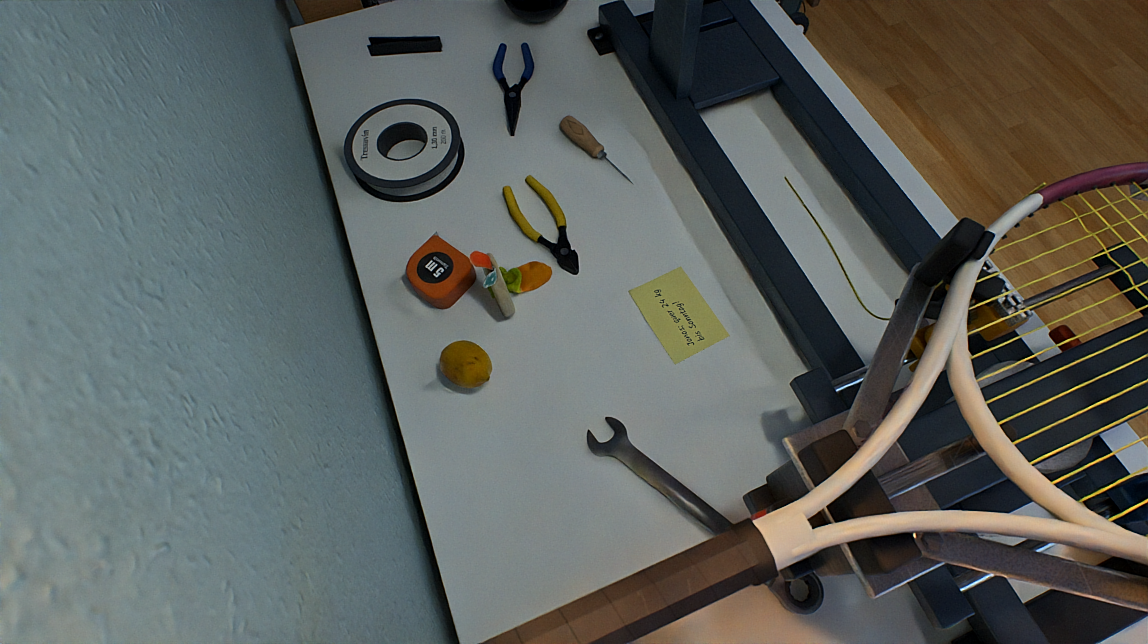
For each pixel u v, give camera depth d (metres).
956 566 0.518
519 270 0.665
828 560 0.398
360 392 0.577
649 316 0.672
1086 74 1.882
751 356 0.651
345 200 0.748
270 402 0.360
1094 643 0.517
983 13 2.011
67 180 0.243
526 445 0.610
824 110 0.753
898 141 1.767
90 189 0.256
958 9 2.021
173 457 0.244
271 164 0.564
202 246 0.346
